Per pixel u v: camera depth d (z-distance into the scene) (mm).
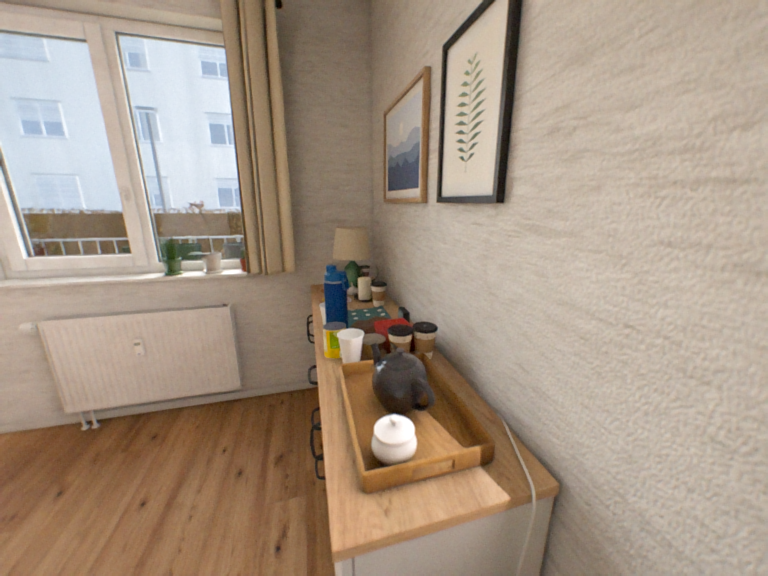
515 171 662
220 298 1926
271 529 1269
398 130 1373
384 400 721
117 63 1615
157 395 1846
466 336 922
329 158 1901
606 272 475
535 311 631
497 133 674
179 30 1653
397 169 1426
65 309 1710
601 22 455
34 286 1621
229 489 1443
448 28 902
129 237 1806
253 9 1489
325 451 643
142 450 1661
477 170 778
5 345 1673
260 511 1343
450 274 998
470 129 797
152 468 1550
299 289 2051
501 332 750
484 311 817
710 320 354
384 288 1528
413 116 1184
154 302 1827
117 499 1386
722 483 352
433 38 1003
